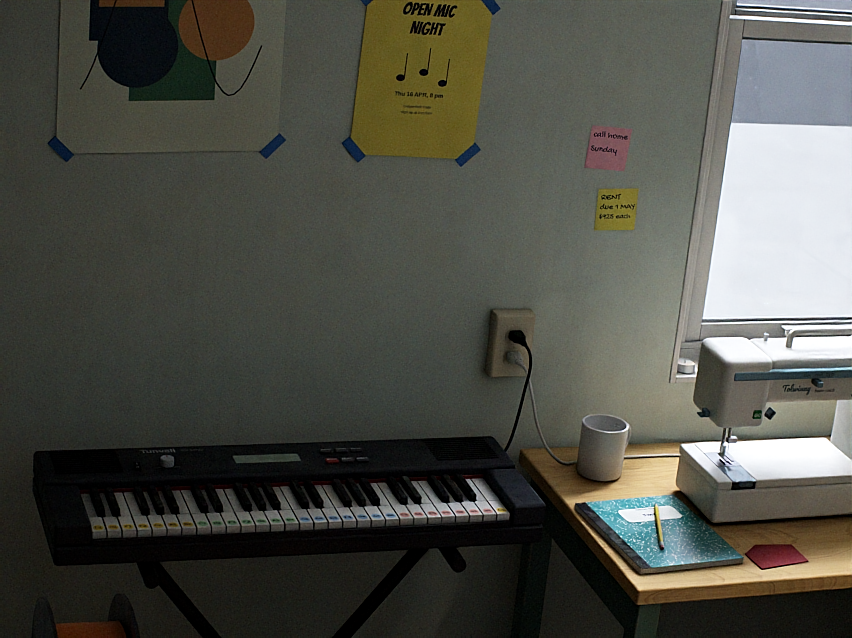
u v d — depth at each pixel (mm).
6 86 3098
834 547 3316
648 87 3434
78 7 3086
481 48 3314
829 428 3808
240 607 3560
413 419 3528
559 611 3770
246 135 3246
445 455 3390
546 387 3586
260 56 3205
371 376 3473
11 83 3099
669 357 3641
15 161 3147
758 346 3359
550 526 3537
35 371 3284
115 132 3177
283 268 3352
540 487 3498
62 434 3339
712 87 3467
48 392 3304
